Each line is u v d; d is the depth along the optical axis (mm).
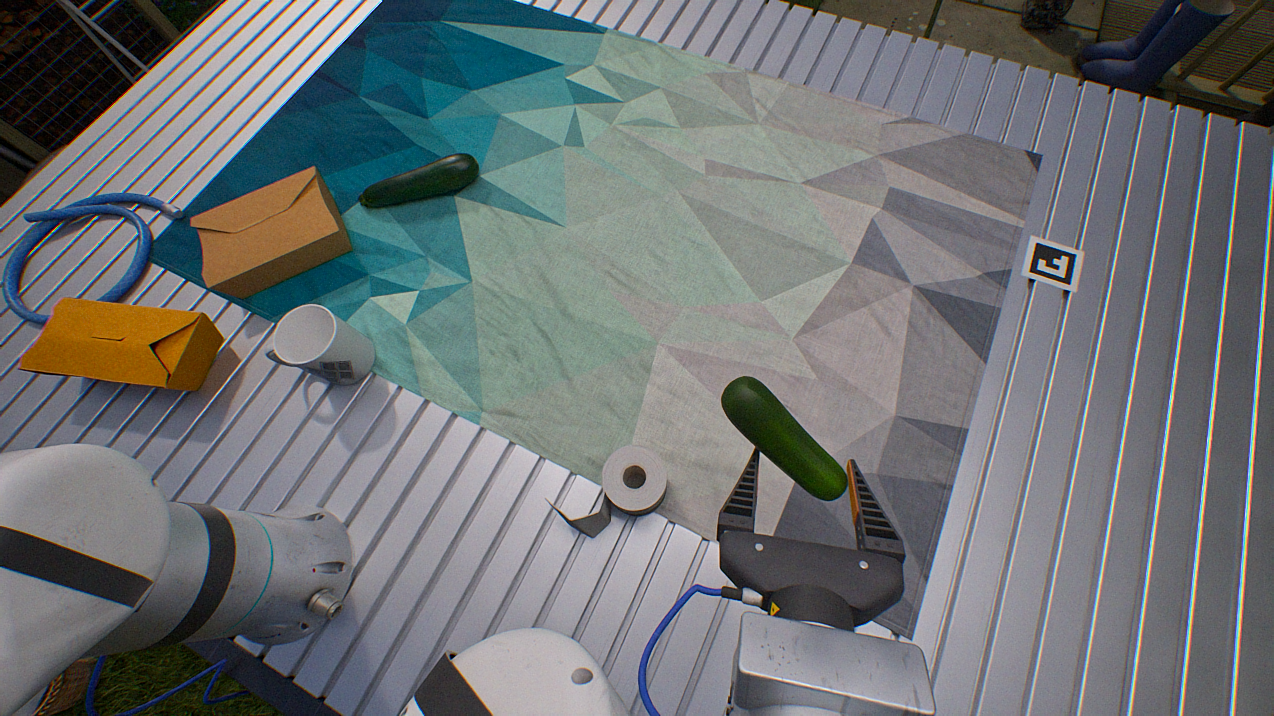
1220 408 662
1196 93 1819
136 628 410
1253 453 640
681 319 746
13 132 1645
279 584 544
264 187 802
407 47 987
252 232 762
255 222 768
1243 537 608
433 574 637
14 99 1748
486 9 1016
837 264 766
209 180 890
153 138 941
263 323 780
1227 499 622
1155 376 682
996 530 622
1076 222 774
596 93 918
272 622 564
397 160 884
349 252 819
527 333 750
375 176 873
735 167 842
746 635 284
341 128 918
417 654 604
